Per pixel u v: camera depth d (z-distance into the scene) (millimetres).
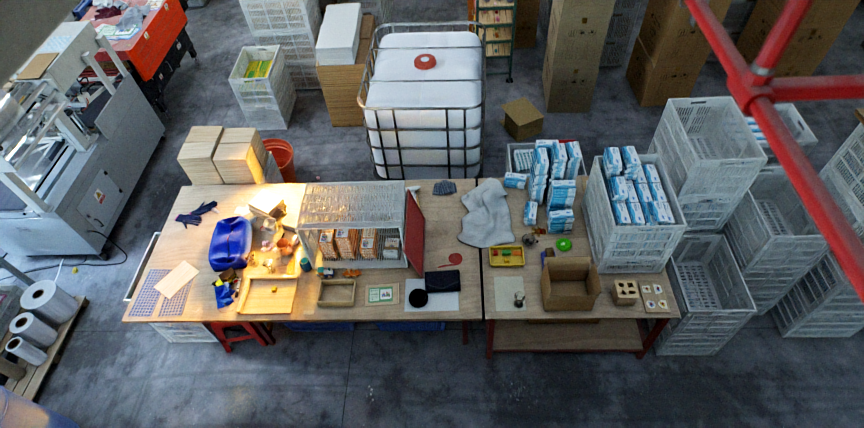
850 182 3041
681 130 3181
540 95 5648
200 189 4039
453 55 4283
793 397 3425
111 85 4692
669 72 5061
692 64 4996
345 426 3510
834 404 3379
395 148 4186
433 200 3790
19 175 4301
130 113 4956
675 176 3365
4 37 794
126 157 4884
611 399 3500
